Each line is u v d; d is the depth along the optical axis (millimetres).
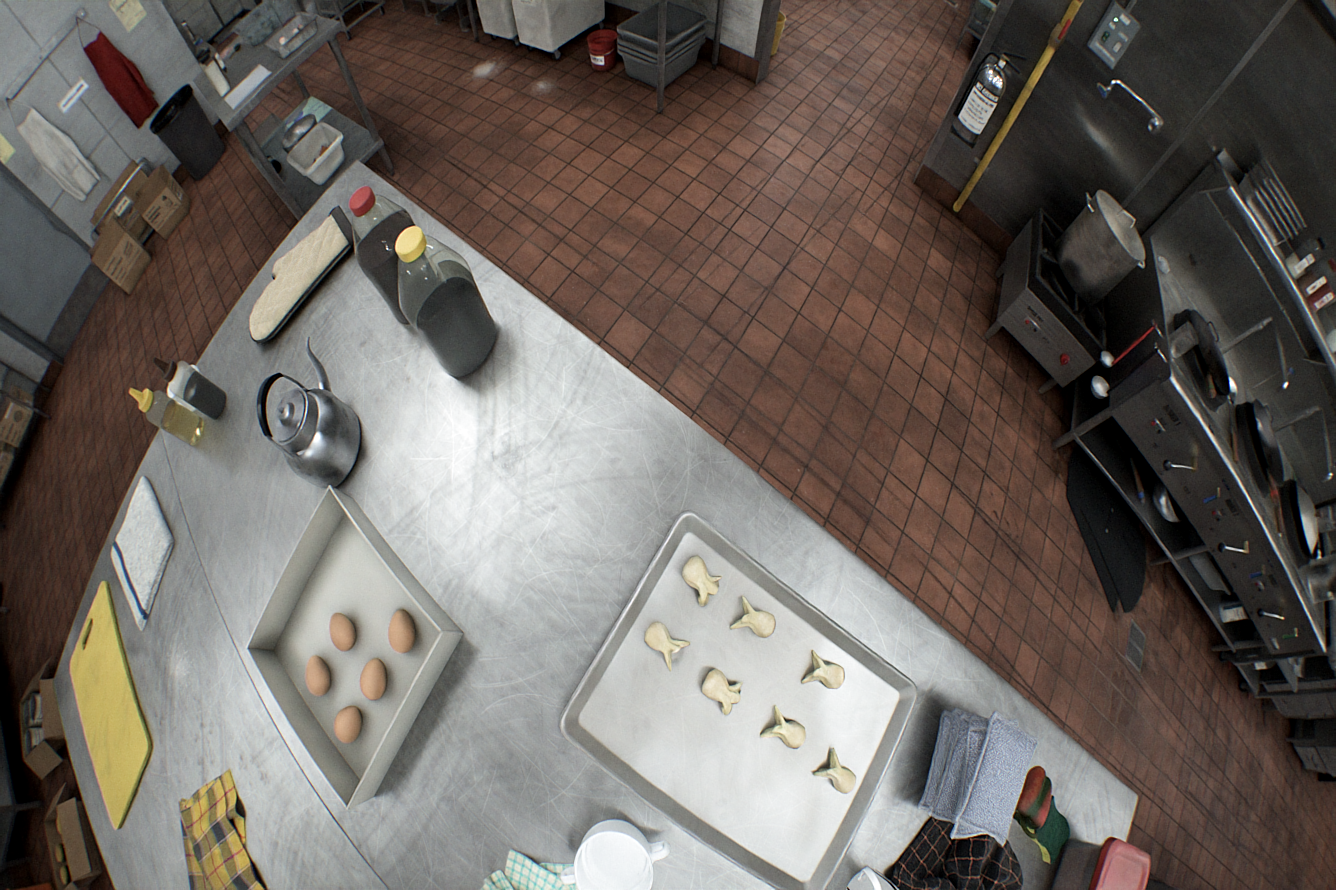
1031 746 410
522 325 725
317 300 732
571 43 2557
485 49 2550
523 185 2044
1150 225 1277
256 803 422
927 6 3501
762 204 2065
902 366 1812
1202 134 835
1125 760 1218
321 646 527
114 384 1557
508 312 732
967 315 1947
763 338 1808
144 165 1698
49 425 1378
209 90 1185
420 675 481
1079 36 1054
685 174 2105
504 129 2204
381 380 680
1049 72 1266
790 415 1704
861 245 2027
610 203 2014
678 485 651
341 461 591
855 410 1728
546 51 2517
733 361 1765
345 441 594
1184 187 1030
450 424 662
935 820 492
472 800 488
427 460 641
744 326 1821
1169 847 1007
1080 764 506
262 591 542
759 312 1848
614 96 2324
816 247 1995
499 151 2136
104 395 1522
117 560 480
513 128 2206
